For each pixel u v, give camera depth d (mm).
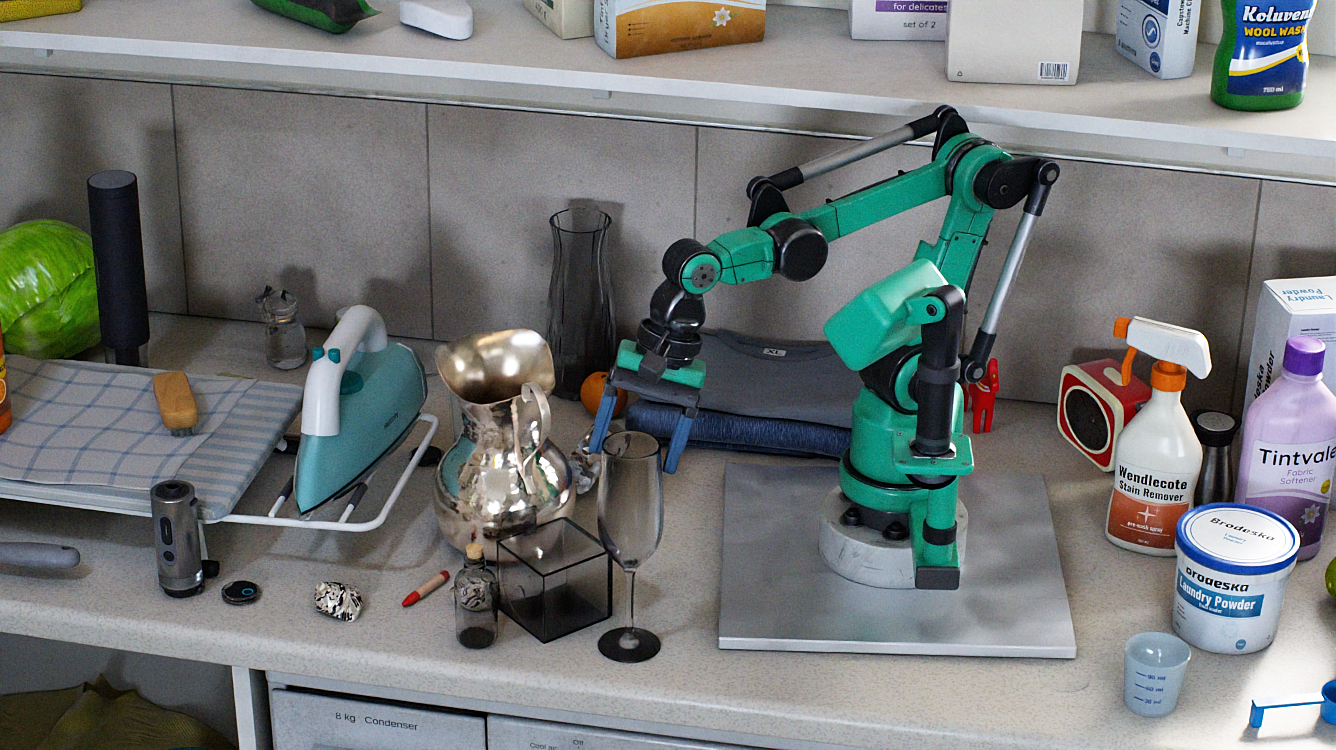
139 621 2265
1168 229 2569
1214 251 2570
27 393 2492
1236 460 2537
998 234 2609
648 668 2216
